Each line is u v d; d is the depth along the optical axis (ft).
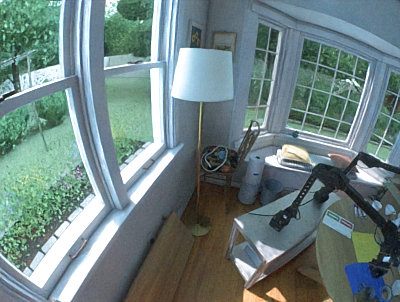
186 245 4.421
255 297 3.512
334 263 2.108
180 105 4.218
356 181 5.946
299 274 4.066
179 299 3.310
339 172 2.168
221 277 4.000
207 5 4.049
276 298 3.462
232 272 4.156
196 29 3.809
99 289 1.794
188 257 4.438
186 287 3.634
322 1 3.354
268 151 7.356
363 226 2.735
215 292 3.601
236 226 3.575
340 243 2.441
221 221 5.742
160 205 4.084
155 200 3.765
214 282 3.853
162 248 3.577
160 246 3.542
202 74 2.671
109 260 2.148
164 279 3.255
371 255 2.089
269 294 3.578
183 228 4.535
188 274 3.974
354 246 2.331
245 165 6.772
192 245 4.670
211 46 4.794
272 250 2.935
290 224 3.506
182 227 4.508
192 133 5.677
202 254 4.582
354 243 2.389
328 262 2.140
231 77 3.026
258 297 3.511
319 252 2.324
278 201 4.125
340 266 2.042
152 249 3.300
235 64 5.014
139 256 3.180
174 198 5.042
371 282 1.636
